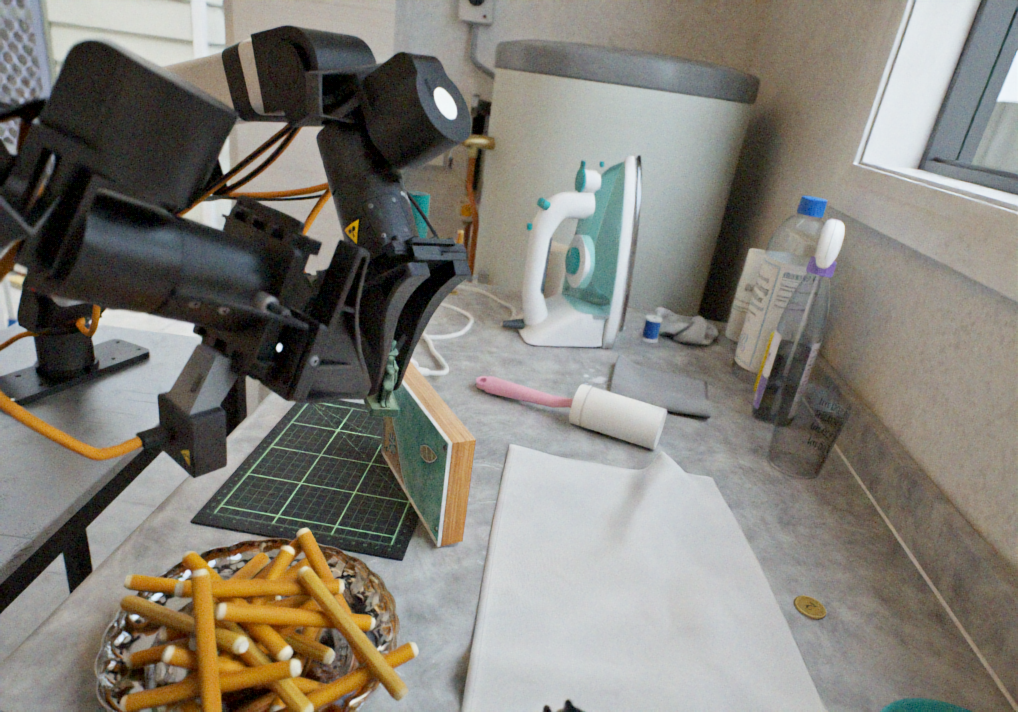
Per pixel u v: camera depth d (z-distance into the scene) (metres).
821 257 0.748
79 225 0.300
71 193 0.301
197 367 0.400
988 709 0.469
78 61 0.283
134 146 0.295
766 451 0.778
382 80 0.470
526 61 1.193
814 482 0.726
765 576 0.569
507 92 1.260
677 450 0.752
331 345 0.420
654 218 1.224
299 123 0.498
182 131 0.300
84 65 0.284
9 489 0.645
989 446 0.575
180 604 0.453
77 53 0.281
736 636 0.495
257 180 1.670
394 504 0.591
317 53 0.474
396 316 0.499
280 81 0.489
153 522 0.534
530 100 1.209
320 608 0.435
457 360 0.902
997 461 0.563
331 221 1.692
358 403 0.751
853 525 0.659
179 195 0.317
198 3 2.909
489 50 1.654
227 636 0.375
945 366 0.655
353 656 0.440
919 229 0.710
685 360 1.011
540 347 0.983
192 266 0.343
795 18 1.326
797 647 0.498
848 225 0.928
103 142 0.294
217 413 0.400
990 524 0.559
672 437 0.779
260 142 1.630
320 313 0.394
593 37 1.616
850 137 0.932
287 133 0.594
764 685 0.453
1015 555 0.526
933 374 0.673
